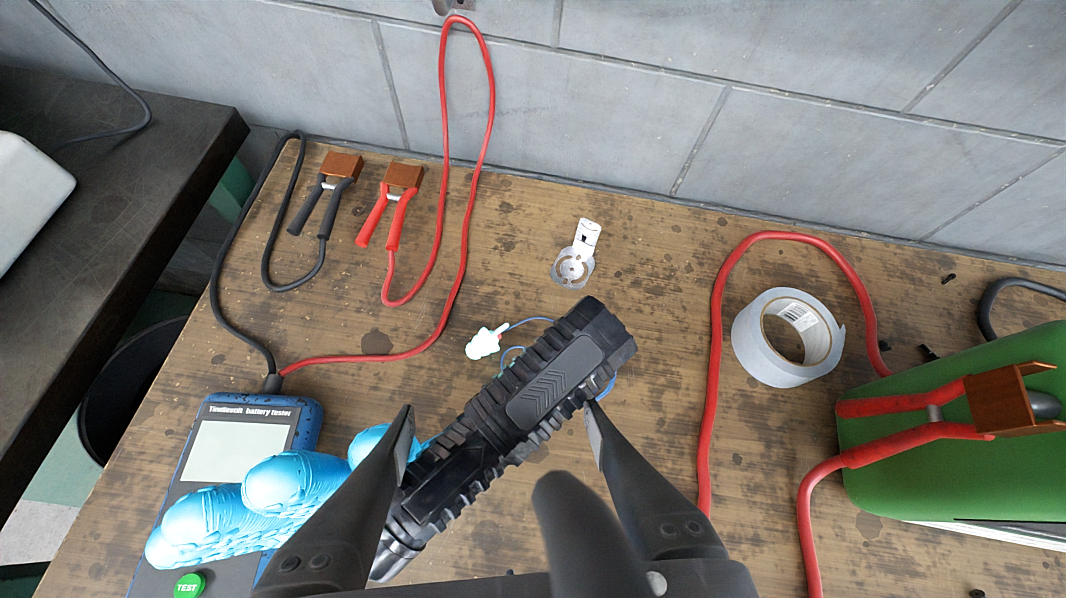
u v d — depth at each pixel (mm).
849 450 400
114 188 482
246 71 562
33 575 426
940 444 351
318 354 465
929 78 453
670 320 526
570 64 494
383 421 442
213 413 388
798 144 549
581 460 445
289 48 523
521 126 584
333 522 123
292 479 176
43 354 399
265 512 178
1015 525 327
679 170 617
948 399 323
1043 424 261
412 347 479
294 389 447
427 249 534
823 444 478
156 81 598
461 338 489
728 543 425
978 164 539
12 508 376
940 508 352
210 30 516
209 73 573
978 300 586
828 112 503
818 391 505
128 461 403
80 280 433
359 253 522
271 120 634
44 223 448
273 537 241
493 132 600
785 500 448
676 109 528
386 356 465
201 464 370
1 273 419
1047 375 288
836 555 430
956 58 432
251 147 693
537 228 564
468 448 172
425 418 448
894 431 396
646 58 475
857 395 453
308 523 123
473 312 504
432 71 526
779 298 502
